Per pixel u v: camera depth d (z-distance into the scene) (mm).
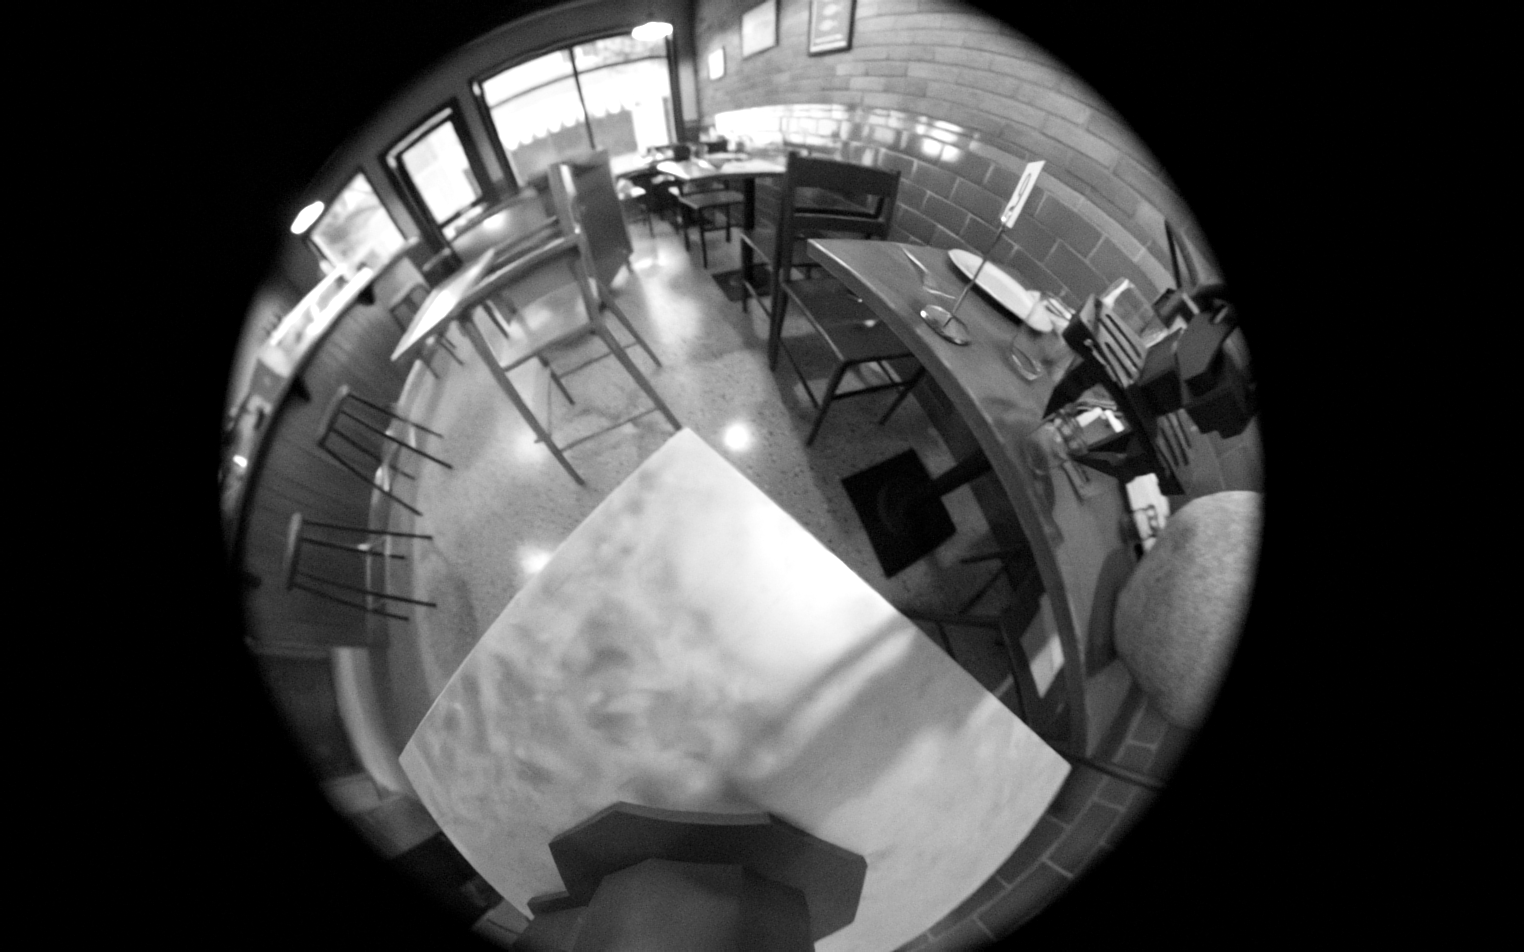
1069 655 114
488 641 110
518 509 930
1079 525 147
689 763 93
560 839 53
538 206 570
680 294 1428
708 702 107
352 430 621
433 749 64
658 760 93
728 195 1237
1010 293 297
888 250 316
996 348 232
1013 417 191
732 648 118
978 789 67
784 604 126
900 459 989
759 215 1565
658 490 148
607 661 113
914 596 805
